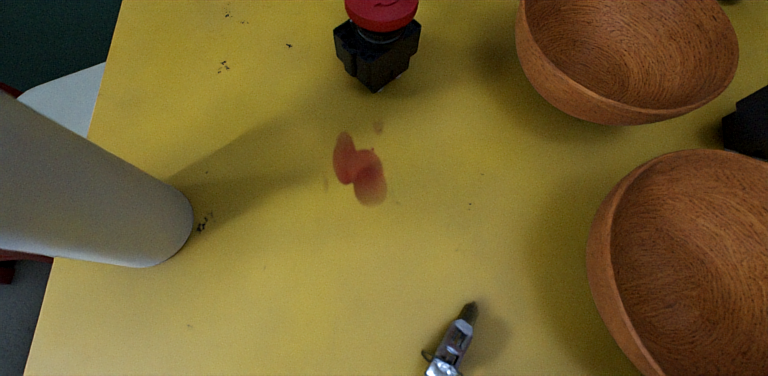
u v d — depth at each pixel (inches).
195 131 8.10
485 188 7.75
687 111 6.29
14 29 25.22
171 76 8.68
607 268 5.08
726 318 6.36
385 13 6.28
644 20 8.34
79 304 6.60
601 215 5.60
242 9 9.62
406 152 8.04
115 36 9.13
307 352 6.39
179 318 6.55
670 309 6.56
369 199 7.57
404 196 7.62
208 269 6.91
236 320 6.57
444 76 8.92
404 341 6.51
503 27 9.63
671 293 6.68
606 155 8.16
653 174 6.29
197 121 8.21
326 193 7.60
